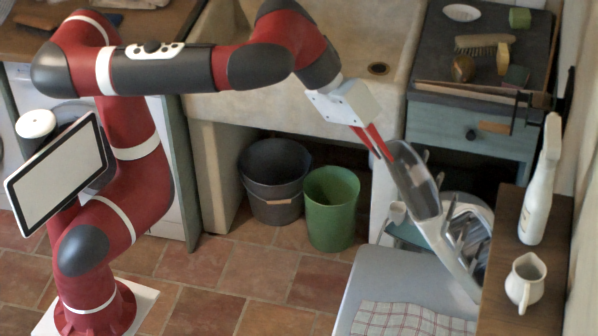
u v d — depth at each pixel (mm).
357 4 2848
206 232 3424
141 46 1457
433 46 2575
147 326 3182
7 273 3437
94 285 1957
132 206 1831
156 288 3284
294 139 3522
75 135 1733
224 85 1424
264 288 3215
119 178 1860
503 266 1498
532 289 1393
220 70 1402
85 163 1800
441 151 3289
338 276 3201
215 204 3267
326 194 3274
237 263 3305
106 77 1478
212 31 2884
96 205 1821
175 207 3238
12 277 3420
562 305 1431
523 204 1494
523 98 2016
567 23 2353
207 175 3156
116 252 1846
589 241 1285
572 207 1561
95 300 2010
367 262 2088
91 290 1969
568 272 1478
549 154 1345
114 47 1485
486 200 3162
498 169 3177
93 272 1885
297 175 3402
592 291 1169
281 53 1376
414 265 2063
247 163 3349
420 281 2031
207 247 3373
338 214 3086
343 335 1970
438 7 2700
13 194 1676
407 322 1965
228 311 3173
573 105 1865
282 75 1396
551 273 1474
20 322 3276
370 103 1522
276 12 1429
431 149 3301
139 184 1845
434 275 2036
